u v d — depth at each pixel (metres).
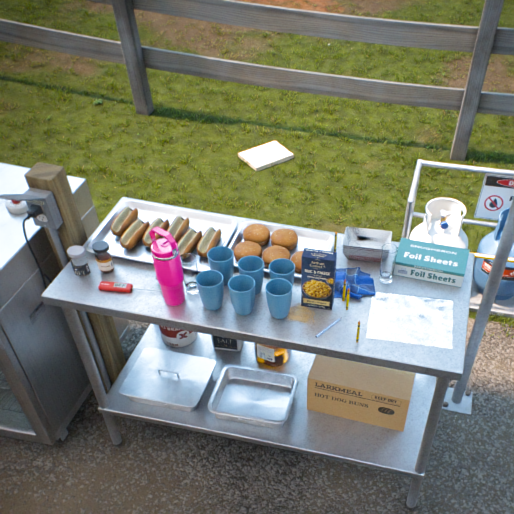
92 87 5.007
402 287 2.122
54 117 4.677
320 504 2.540
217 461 2.672
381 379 2.384
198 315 2.005
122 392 2.483
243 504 2.534
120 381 2.611
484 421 2.851
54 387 2.480
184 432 2.773
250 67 4.427
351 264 2.203
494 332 3.253
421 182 4.241
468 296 2.096
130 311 2.011
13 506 2.526
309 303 2.029
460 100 4.254
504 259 2.293
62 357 2.493
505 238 2.230
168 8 4.300
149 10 4.341
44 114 4.698
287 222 3.900
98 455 2.687
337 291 2.099
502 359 3.121
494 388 2.989
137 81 4.600
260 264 2.049
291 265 2.037
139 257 2.197
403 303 2.065
